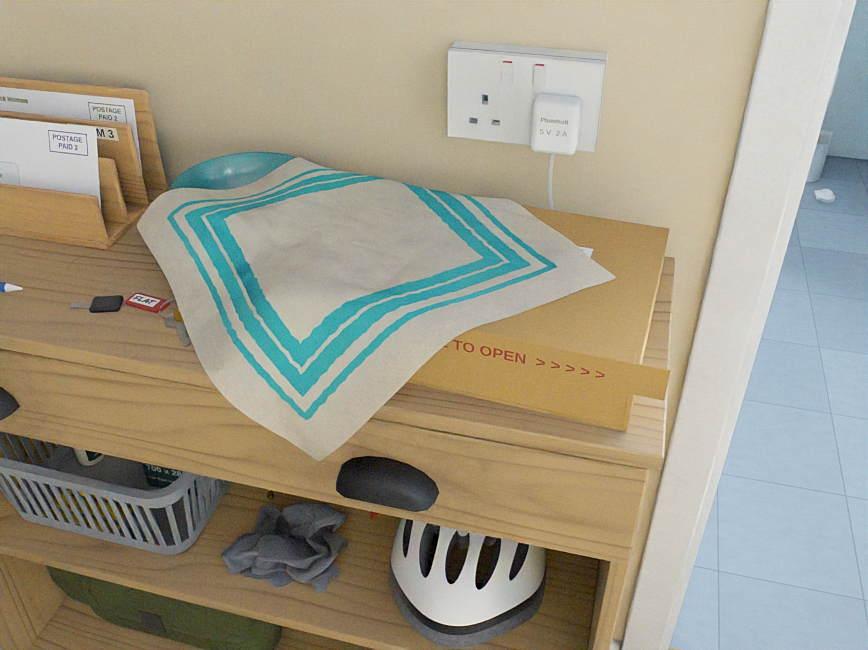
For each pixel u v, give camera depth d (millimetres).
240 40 850
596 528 668
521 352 615
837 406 1830
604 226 751
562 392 626
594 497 648
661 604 1165
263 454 726
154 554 1022
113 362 707
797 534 1540
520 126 788
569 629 935
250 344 667
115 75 915
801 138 744
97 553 1023
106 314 755
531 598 921
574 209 861
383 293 657
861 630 1372
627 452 611
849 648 1345
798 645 1352
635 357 595
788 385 1890
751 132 753
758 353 1987
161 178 929
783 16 689
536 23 762
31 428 799
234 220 752
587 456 624
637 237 735
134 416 744
